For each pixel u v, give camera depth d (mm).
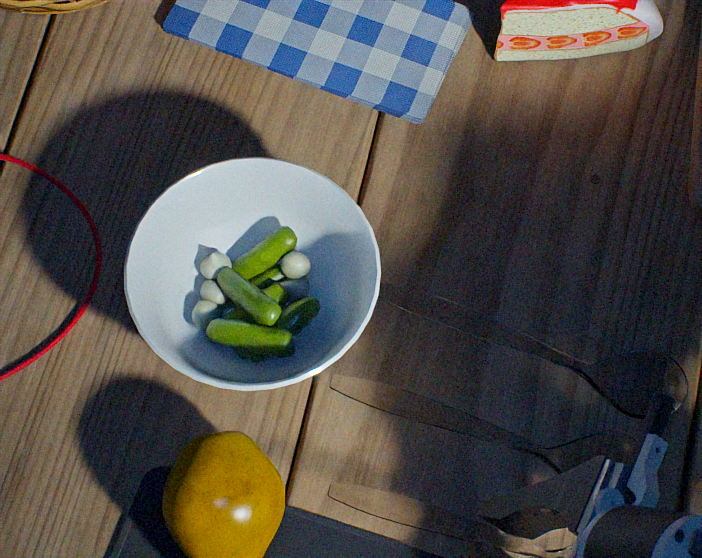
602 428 971
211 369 956
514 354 989
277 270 990
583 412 975
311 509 951
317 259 991
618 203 1029
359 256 961
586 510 865
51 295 1004
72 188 1033
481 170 1038
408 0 1079
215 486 889
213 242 994
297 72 1058
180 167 1038
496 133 1049
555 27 1031
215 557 894
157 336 939
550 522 907
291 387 980
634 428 971
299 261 975
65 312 999
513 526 915
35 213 1026
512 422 972
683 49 1073
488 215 1026
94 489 956
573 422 972
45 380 982
